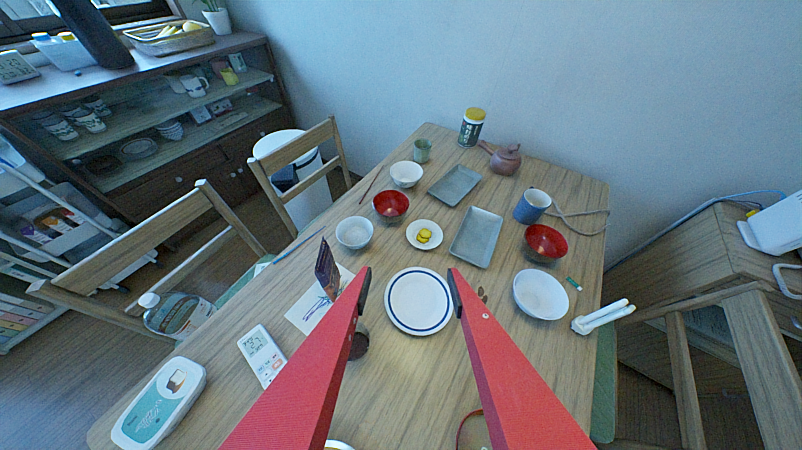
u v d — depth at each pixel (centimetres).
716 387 90.3
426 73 106.2
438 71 102.8
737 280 63.5
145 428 40.4
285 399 7.0
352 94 136.8
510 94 93.8
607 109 81.0
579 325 54.0
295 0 117.6
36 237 96.5
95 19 91.2
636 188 91.4
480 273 65.4
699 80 66.5
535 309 58.6
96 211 116.7
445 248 70.2
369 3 100.0
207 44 123.9
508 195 84.9
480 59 91.5
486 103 100.7
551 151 99.2
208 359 51.0
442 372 50.6
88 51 95.9
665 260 86.4
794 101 60.5
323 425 6.9
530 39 80.0
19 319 110.7
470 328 9.5
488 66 91.6
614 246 111.2
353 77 128.8
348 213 77.7
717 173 76.7
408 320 55.9
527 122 97.0
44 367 107.0
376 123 141.3
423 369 50.8
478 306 10.7
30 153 109.5
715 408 103.9
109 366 107.9
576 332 56.3
